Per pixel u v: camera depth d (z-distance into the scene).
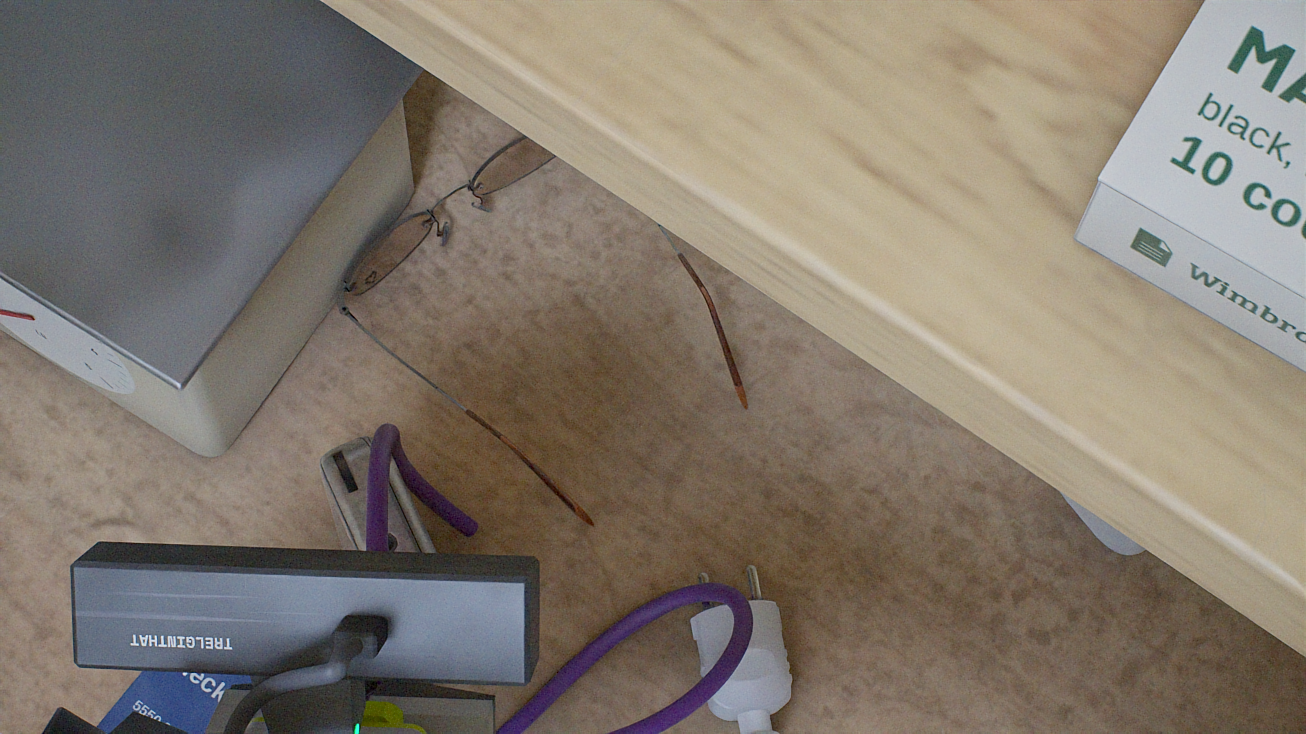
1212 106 0.483
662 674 0.961
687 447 0.996
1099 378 0.494
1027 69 0.519
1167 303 0.500
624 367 1.007
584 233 1.029
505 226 1.029
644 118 0.512
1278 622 0.497
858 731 0.955
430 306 1.015
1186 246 0.480
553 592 0.972
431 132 1.044
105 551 0.656
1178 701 0.963
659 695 0.958
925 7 0.524
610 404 1.001
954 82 0.517
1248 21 0.491
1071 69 0.519
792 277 0.512
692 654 0.964
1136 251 0.493
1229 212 0.475
